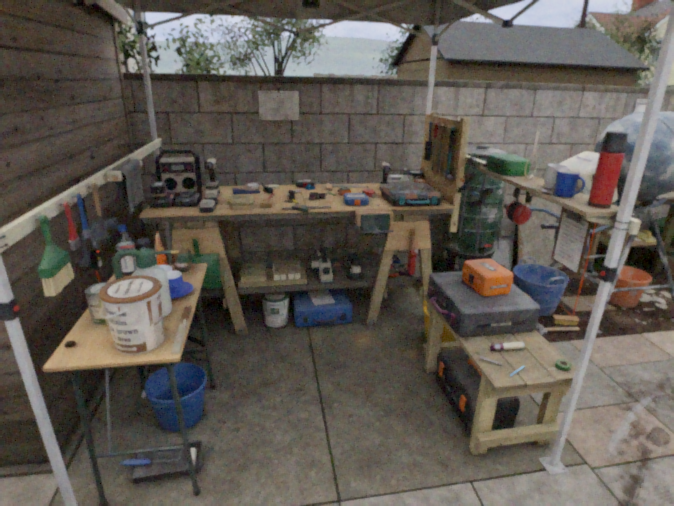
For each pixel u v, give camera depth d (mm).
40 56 1851
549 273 3299
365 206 2662
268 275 2869
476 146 3322
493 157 2087
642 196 2878
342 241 3708
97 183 1803
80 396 1467
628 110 3725
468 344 1980
